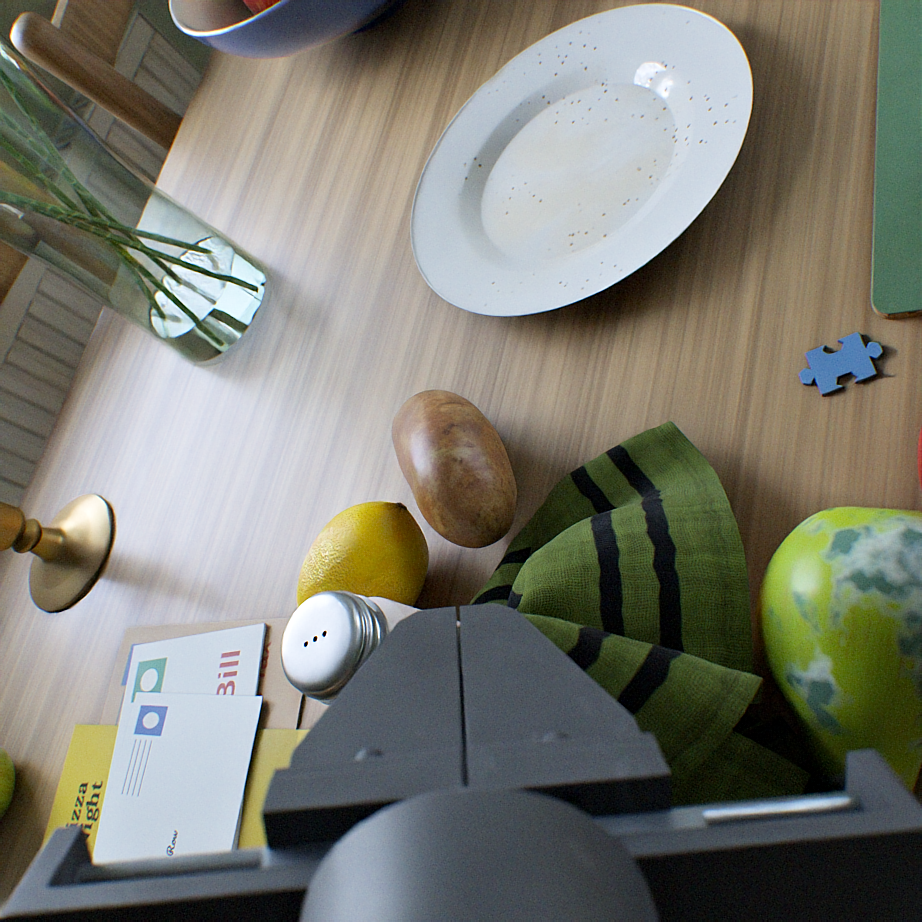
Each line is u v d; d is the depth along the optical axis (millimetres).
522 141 497
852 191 372
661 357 392
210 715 452
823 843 130
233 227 655
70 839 144
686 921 133
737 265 389
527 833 116
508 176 491
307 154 638
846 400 336
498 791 124
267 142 680
